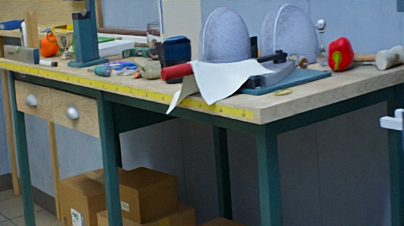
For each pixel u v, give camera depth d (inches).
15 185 215.98
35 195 205.39
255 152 119.83
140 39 130.23
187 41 94.02
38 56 126.92
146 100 98.94
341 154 103.47
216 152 121.65
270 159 79.03
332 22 101.66
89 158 172.56
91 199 133.22
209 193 132.46
